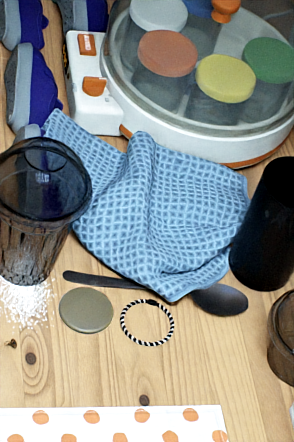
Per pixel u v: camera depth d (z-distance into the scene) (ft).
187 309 3.737
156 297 3.742
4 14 4.332
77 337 3.565
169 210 3.895
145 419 3.417
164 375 3.542
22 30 4.319
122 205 3.742
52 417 3.350
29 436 3.292
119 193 3.766
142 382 3.507
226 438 3.435
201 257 3.800
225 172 4.068
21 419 3.324
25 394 3.386
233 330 3.721
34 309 3.601
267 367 3.651
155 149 4.017
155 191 3.929
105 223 3.732
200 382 3.554
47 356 3.493
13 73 4.129
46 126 3.988
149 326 3.656
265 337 3.731
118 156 4.061
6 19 4.311
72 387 3.439
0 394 3.367
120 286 3.712
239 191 4.067
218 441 3.422
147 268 3.637
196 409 3.481
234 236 3.866
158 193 3.926
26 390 3.396
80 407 3.398
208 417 3.471
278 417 3.531
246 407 3.530
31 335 3.532
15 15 4.317
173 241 3.819
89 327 3.578
